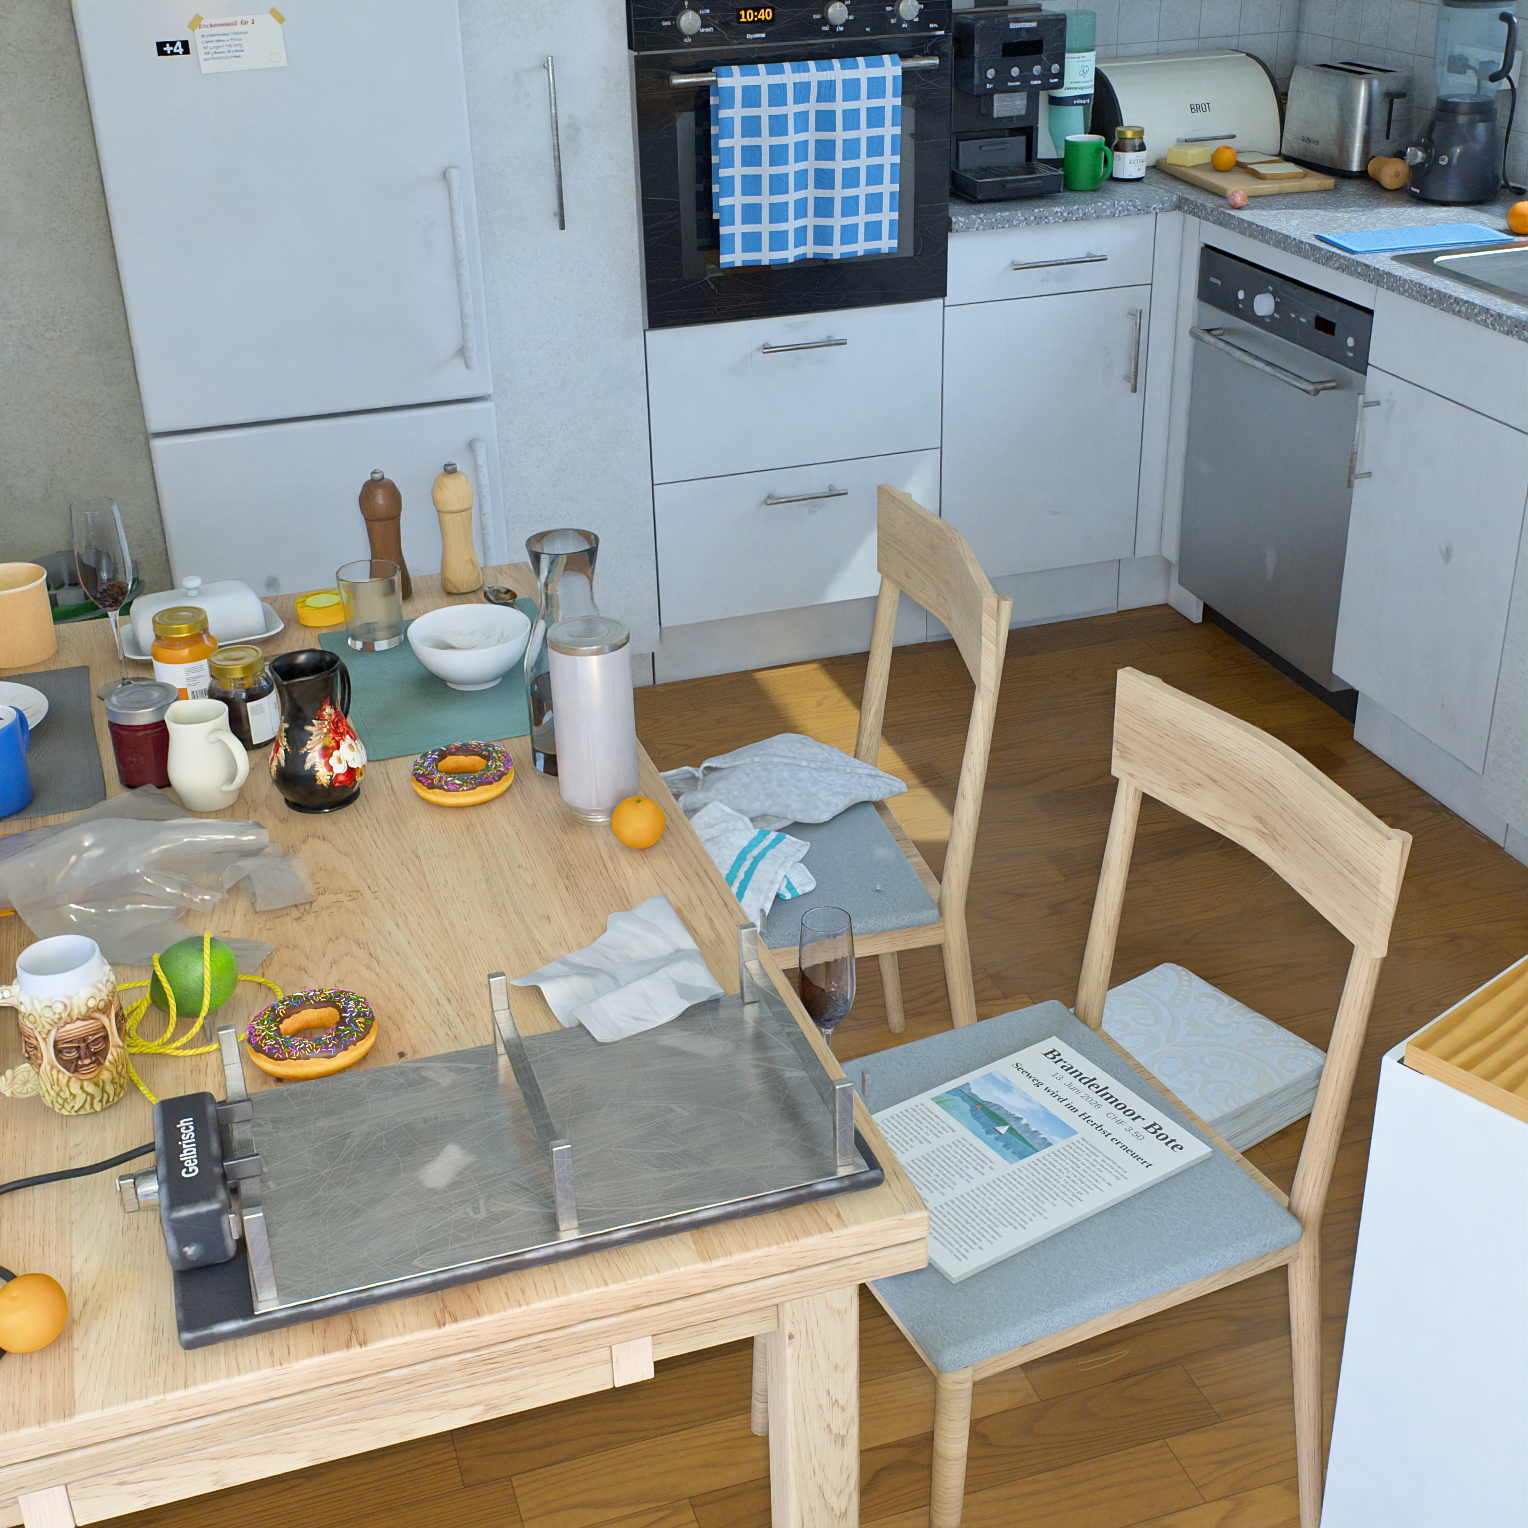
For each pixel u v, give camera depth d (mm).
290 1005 1639
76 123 3758
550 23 3384
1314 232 3536
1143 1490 2155
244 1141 1415
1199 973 3056
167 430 3384
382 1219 1400
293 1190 1431
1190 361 3991
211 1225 1345
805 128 3510
